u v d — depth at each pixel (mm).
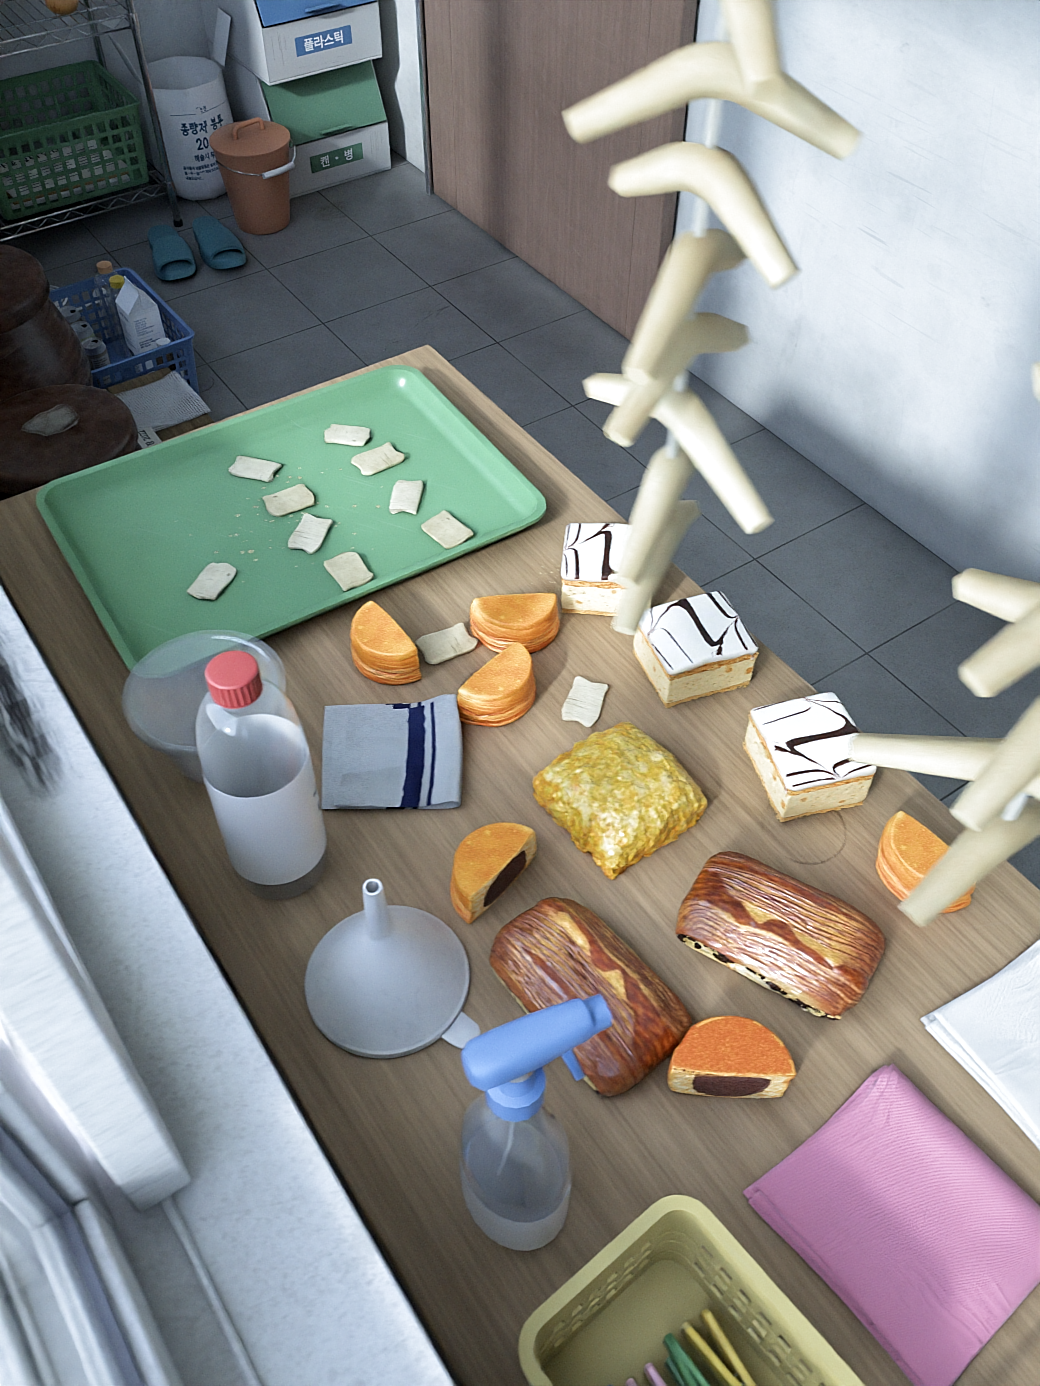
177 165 3157
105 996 649
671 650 992
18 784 743
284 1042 815
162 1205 577
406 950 797
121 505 1181
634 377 218
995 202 1886
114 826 722
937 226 1997
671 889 897
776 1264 723
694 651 989
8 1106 447
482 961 856
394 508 1173
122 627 1064
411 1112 784
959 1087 797
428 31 2951
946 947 866
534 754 981
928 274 2055
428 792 944
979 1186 742
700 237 221
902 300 2127
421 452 1239
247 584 1108
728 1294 683
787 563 2307
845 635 2181
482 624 1042
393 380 1304
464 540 1142
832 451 2447
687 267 218
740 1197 749
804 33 2057
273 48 2978
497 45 2735
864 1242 726
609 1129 777
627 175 225
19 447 1764
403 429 1265
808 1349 630
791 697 1023
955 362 2087
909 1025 826
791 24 2072
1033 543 2113
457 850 876
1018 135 1805
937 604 2235
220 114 3118
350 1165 761
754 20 178
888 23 1910
